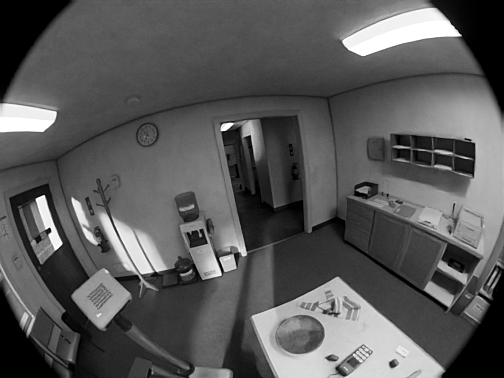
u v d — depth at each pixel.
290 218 3.576
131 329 0.285
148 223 2.034
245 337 1.204
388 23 0.263
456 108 0.438
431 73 0.536
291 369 0.443
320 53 0.885
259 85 1.632
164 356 0.343
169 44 0.571
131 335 0.277
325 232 2.757
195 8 0.346
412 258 1.073
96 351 0.611
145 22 0.318
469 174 0.448
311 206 2.748
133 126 1.669
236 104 1.995
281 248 2.606
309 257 2.237
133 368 0.224
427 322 0.514
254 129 3.952
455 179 0.700
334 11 0.363
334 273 1.799
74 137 1.105
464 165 0.542
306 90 1.944
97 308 0.197
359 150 2.095
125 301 0.269
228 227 2.397
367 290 1.352
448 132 0.661
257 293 1.785
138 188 1.888
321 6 0.348
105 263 1.916
